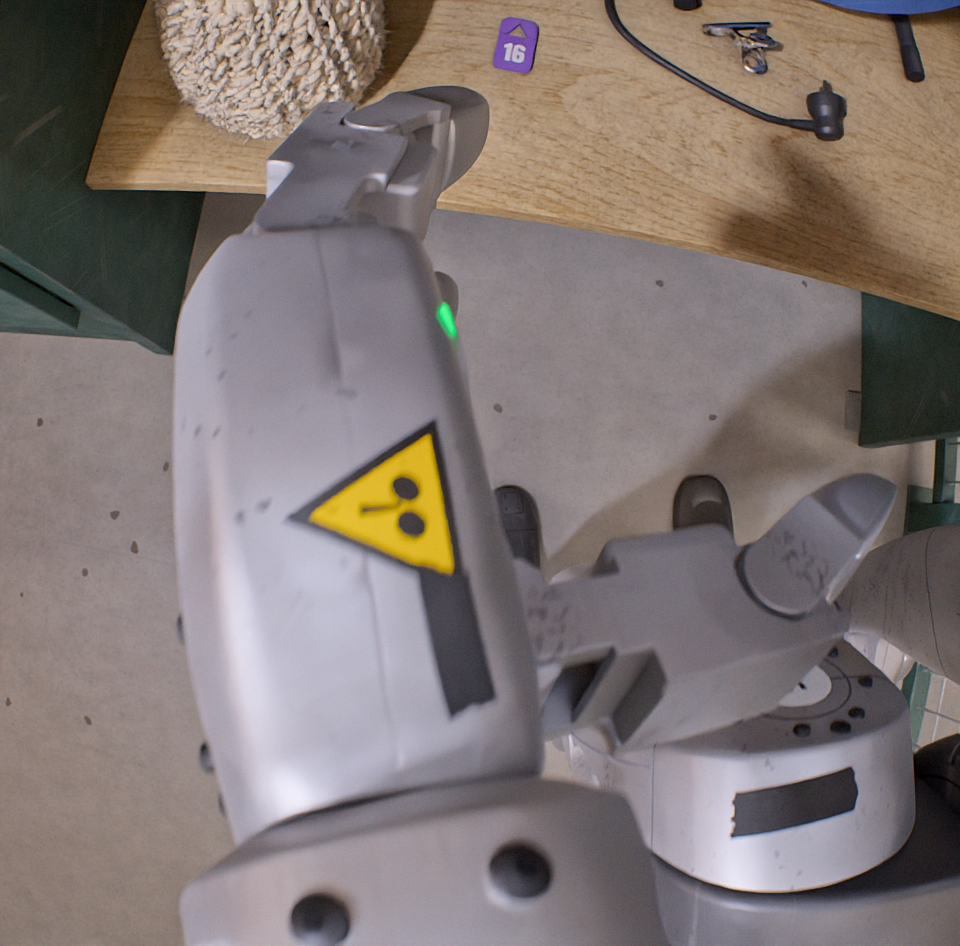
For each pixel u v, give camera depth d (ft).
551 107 1.831
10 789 2.681
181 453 0.284
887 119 1.891
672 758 0.586
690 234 1.836
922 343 2.455
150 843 2.709
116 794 2.711
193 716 2.744
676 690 0.320
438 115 0.478
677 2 1.831
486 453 2.837
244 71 1.508
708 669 0.315
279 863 0.200
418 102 0.483
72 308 2.017
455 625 0.250
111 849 2.698
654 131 1.843
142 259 2.305
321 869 0.195
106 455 2.763
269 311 0.287
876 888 0.479
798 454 2.901
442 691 0.240
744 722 0.579
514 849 0.196
